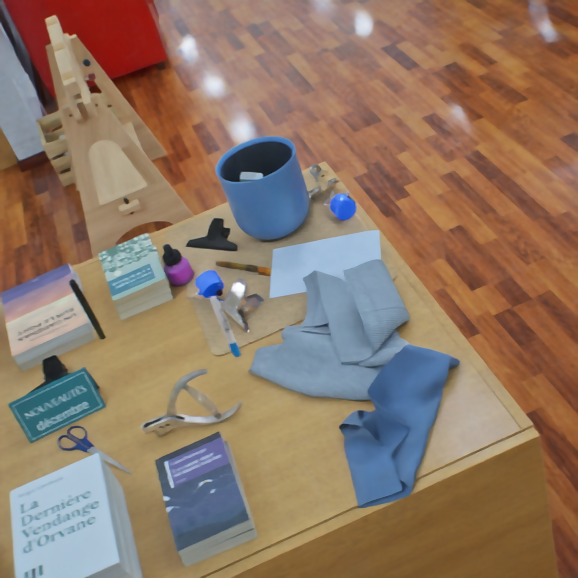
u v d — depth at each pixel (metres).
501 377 2.364
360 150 3.441
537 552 1.382
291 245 1.698
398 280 1.539
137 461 1.376
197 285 1.605
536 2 4.011
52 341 1.610
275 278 1.626
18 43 4.778
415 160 3.283
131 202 3.195
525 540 1.351
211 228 1.775
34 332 1.635
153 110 4.225
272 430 1.349
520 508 1.298
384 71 3.894
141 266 1.691
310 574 1.224
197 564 1.199
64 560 1.148
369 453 1.256
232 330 1.551
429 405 1.296
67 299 1.690
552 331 2.442
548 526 1.349
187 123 4.022
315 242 1.684
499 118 3.349
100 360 1.592
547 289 2.574
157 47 4.462
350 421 1.276
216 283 1.591
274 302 1.579
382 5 4.446
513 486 1.261
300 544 1.181
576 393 2.256
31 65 4.967
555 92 3.383
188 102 4.188
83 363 1.598
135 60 4.477
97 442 1.432
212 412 1.414
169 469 1.288
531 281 2.618
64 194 3.817
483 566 1.355
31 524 1.211
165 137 3.974
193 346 1.552
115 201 3.190
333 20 4.467
